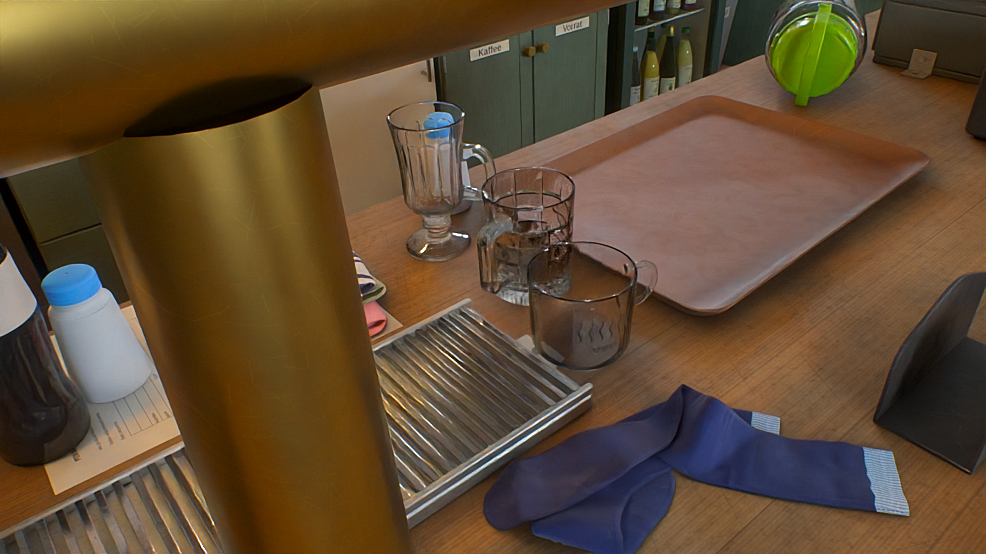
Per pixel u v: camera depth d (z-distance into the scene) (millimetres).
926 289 690
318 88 223
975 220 789
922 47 1155
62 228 1753
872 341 631
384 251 788
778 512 489
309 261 226
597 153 950
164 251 207
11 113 161
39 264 2166
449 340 618
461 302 661
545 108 2621
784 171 897
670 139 990
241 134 195
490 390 565
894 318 656
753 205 830
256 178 203
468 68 2331
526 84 2514
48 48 158
